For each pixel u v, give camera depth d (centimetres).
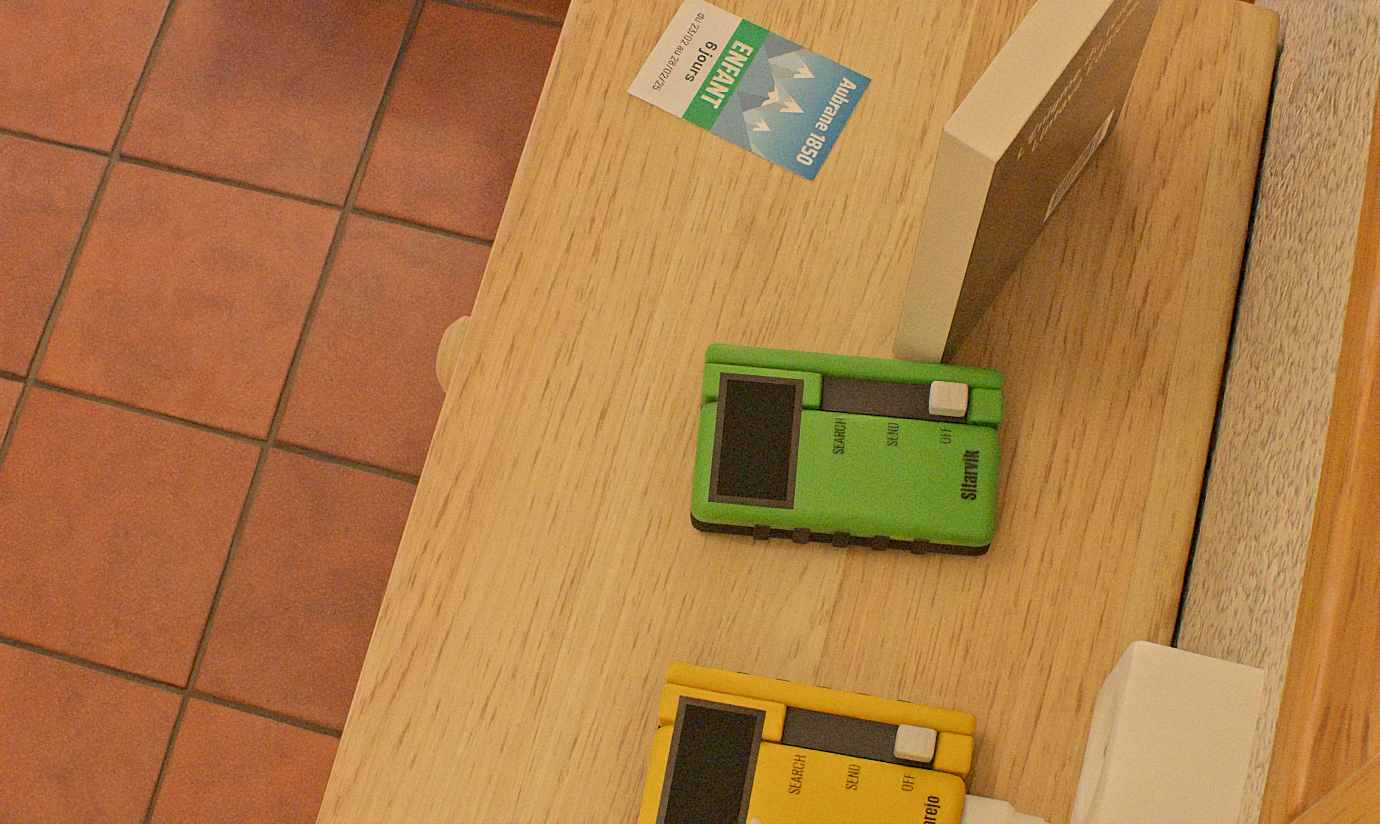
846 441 89.4
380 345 185.5
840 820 84.5
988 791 87.5
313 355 185.2
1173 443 92.3
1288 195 88.5
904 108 97.2
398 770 87.6
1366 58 77.0
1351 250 72.3
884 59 98.0
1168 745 69.4
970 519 88.4
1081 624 89.7
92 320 186.2
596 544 90.7
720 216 95.5
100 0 196.3
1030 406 92.8
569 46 98.1
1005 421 92.5
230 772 173.7
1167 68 98.0
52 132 191.9
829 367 90.5
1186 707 69.8
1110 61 84.7
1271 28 98.8
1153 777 69.1
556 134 96.7
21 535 179.8
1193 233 95.4
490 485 91.5
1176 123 97.1
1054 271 94.8
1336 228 76.0
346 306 186.7
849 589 90.2
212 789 173.2
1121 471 91.8
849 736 85.9
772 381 90.2
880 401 90.4
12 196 189.9
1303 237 82.6
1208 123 97.2
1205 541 89.6
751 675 86.5
